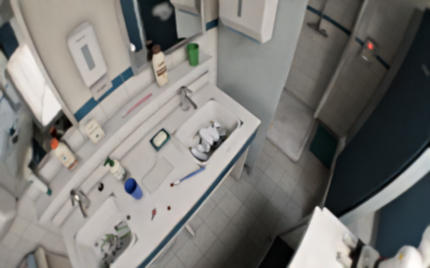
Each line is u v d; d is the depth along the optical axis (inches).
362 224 54.35
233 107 42.91
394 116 26.39
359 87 57.50
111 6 17.75
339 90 67.80
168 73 34.36
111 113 27.86
